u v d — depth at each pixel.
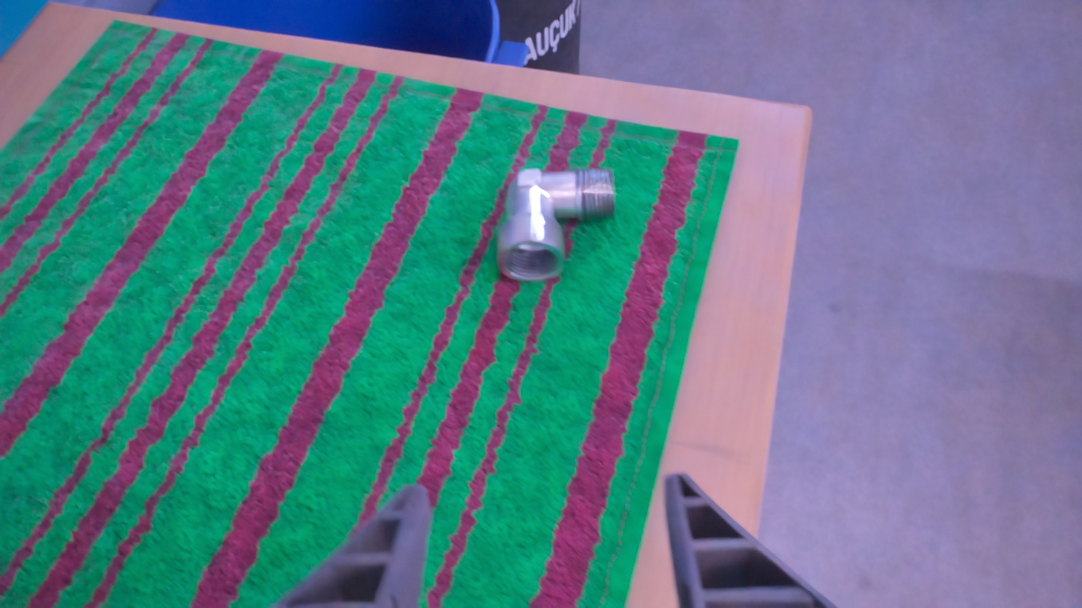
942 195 1.396
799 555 1.104
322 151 0.359
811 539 1.114
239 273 0.328
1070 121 1.459
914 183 1.413
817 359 1.253
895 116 1.494
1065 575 1.069
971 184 1.403
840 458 1.170
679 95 0.367
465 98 0.370
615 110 0.365
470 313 0.310
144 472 0.286
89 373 0.308
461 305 0.312
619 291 0.311
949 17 1.616
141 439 0.293
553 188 0.313
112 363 0.310
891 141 1.465
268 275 0.326
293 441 0.288
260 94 0.380
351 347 0.306
